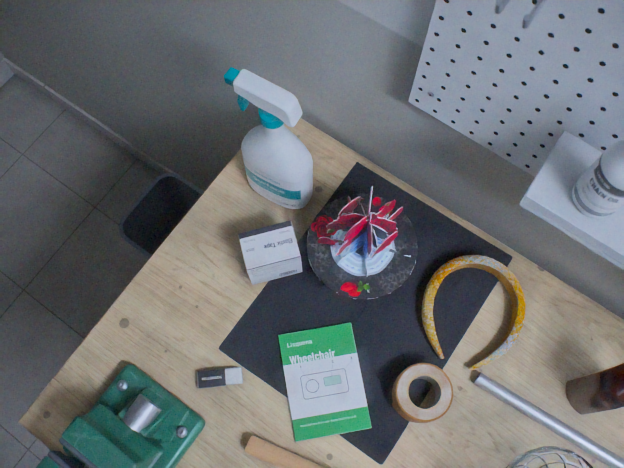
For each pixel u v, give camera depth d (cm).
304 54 85.4
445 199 95.0
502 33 56.3
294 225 93.1
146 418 76.8
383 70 77.0
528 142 67.2
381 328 87.5
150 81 133.2
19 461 164.5
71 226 188.8
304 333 86.6
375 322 87.8
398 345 86.7
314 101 95.0
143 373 83.3
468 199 90.6
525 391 84.5
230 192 94.9
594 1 47.3
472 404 83.9
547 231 84.2
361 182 95.5
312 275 90.2
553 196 59.2
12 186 193.6
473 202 90.4
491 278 90.1
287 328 87.5
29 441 166.4
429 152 86.5
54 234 187.9
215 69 107.5
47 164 196.3
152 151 182.7
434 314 88.2
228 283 89.9
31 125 201.4
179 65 115.9
